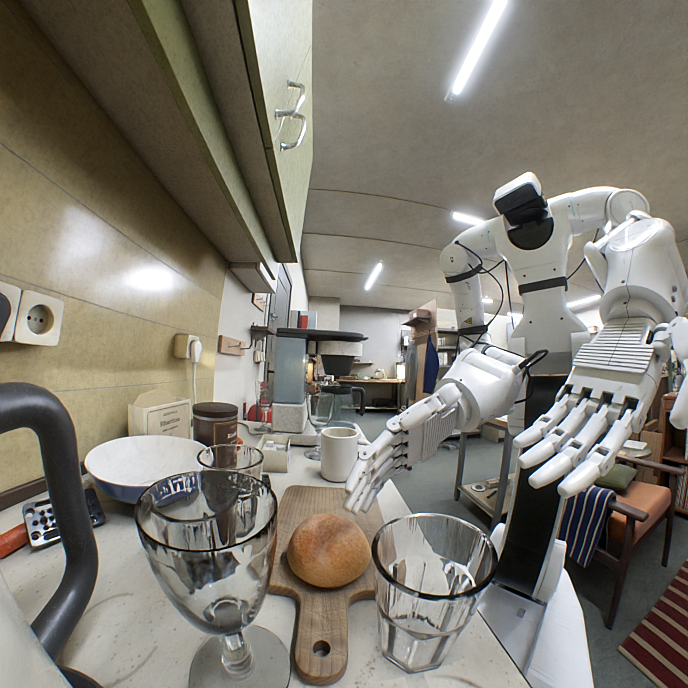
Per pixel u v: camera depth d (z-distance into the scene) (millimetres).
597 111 667
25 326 128
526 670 176
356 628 114
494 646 78
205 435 384
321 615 117
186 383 607
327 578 145
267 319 1667
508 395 255
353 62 826
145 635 65
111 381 314
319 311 5438
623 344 113
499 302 5006
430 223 2378
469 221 2227
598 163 1001
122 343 348
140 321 403
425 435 228
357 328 6151
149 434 338
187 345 549
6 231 103
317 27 630
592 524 494
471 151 1343
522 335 455
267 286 1131
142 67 150
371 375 6023
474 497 1360
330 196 2055
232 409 433
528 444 140
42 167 126
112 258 301
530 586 275
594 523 488
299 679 67
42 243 155
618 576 321
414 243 2857
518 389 275
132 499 174
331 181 1847
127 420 350
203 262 673
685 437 675
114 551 123
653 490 474
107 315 304
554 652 182
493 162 1389
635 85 419
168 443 345
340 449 412
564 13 327
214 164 303
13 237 113
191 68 162
